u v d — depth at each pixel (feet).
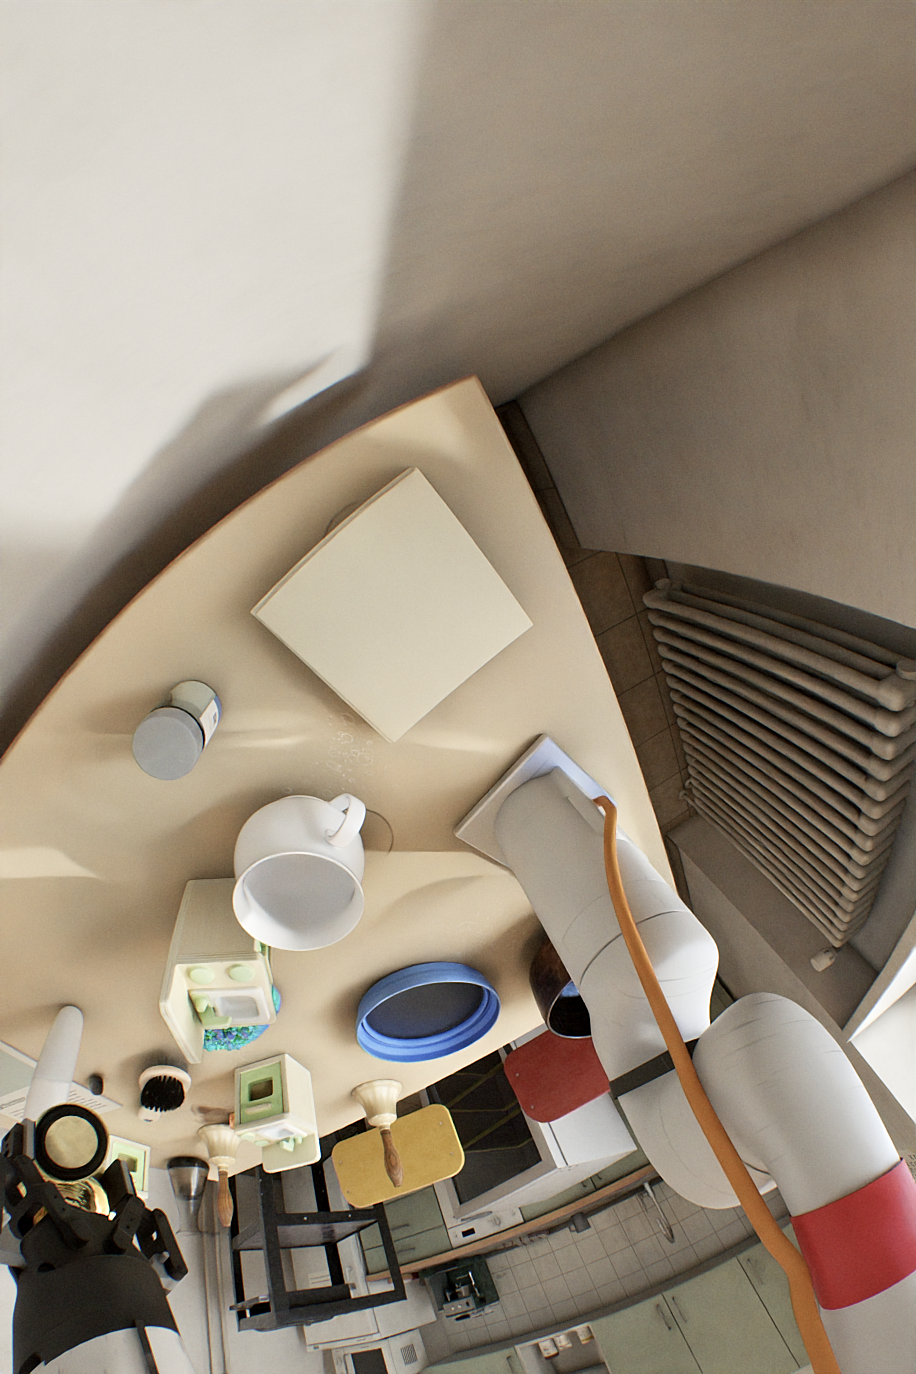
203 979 0.891
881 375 0.619
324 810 0.970
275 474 0.981
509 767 1.235
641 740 4.487
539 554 0.895
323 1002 1.556
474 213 0.259
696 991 0.860
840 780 2.202
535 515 0.834
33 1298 0.316
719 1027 0.647
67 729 0.703
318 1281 6.058
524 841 1.133
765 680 2.312
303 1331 5.723
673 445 1.434
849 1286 0.321
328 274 0.269
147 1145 1.801
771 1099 0.514
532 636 1.020
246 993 0.963
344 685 0.859
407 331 0.512
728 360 0.922
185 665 0.758
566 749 1.265
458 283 0.409
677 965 0.800
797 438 0.964
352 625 0.790
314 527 0.702
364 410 0.876
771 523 1.329
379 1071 2.004
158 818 0.924
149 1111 1.495
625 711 4.195
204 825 0.990
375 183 0.177
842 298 0.544
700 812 4.544
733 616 2.367
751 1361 3.883
